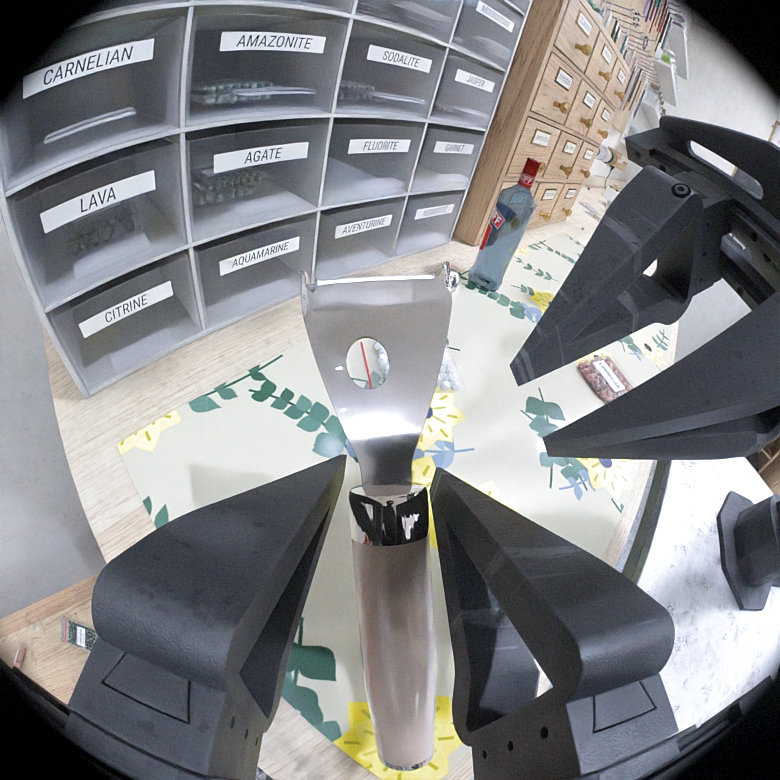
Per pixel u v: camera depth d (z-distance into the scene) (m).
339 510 0.196
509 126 0.328
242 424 0.217
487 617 0.068
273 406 0.231
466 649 0.062
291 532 0.054
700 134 0.069
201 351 0.248
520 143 0.346
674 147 0.083
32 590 0.383
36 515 0.347
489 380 0.291
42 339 0.257
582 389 0.313
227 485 0.189
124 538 0.151
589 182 1.223
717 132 0.060
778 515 0.265
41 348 0.261
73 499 0.409
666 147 0.082
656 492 0.384
